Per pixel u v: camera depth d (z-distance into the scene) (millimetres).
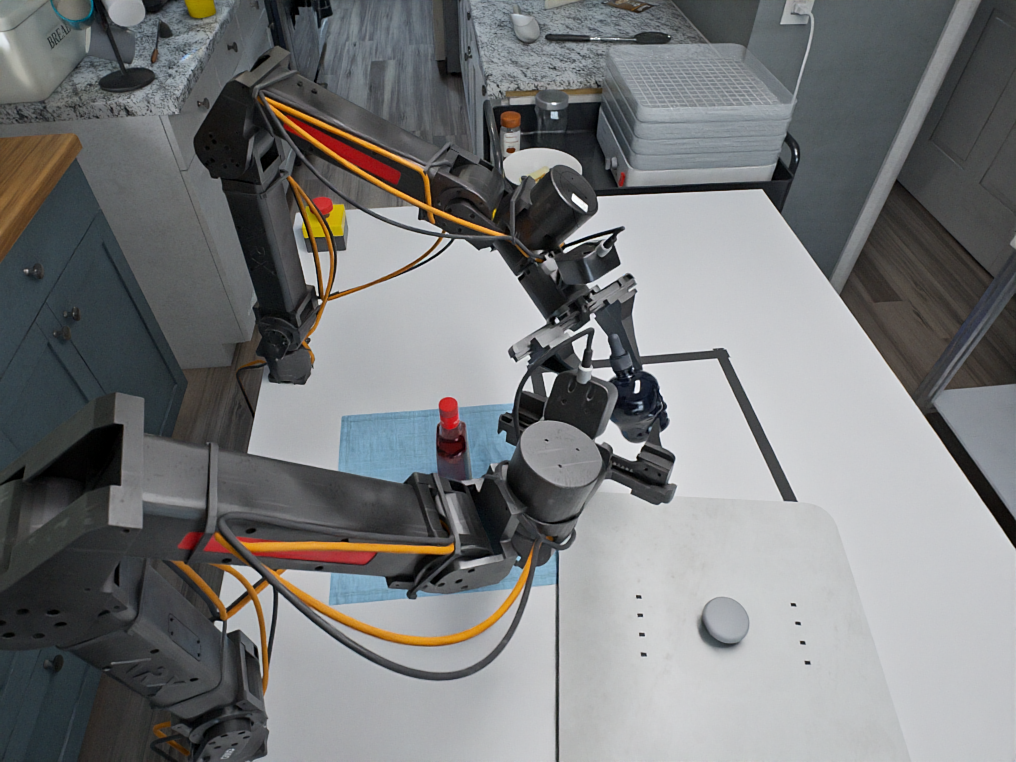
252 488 360
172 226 1756
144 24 1868
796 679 618
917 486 805
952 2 1524
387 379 927
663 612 664
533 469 436
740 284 1082
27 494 333
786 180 1341
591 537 729
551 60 1674
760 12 1504
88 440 352
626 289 692
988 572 724
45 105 1490
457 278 1087
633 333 681
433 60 3986
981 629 678
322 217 782
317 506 383
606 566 703
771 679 618
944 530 762
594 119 1621
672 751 578
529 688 639
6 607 299
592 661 634
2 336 1151
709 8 1757
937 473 819
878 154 1819
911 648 665
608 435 860
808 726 591
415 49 4112
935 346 2250
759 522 744
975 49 2508
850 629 659
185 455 346
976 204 2566
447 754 597
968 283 2499
